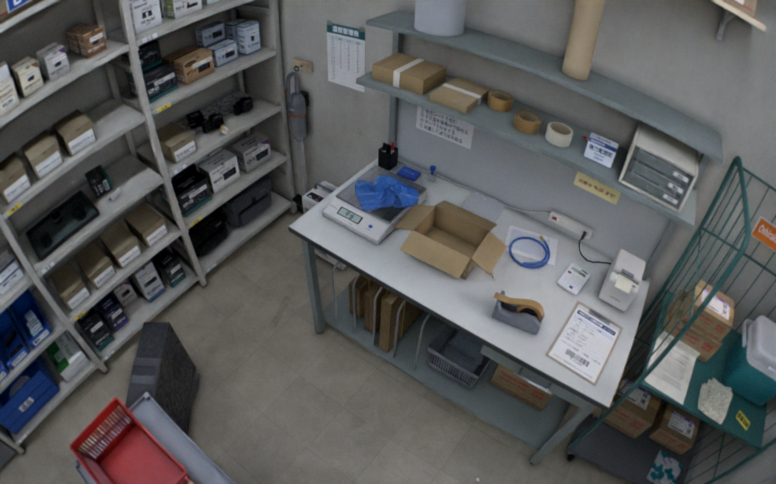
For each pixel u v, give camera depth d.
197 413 2.134
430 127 2.084
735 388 1.281
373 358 2.447
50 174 1.519
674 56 1.194
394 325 2.203
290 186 3.068
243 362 2.385
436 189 2.145
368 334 2.413
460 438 2.113
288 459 2.002
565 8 1.362
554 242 1.916
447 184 2.176
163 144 2.142
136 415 1.296
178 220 2.325
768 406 1.262
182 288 2.581
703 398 1.276
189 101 2.500
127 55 1.787
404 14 1.746
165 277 2.544
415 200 1.964
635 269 1.616
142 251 2.246
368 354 2.464
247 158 2.678
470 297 1.693
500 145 1.904
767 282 1.340
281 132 2.768
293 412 2.192
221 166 2.544
